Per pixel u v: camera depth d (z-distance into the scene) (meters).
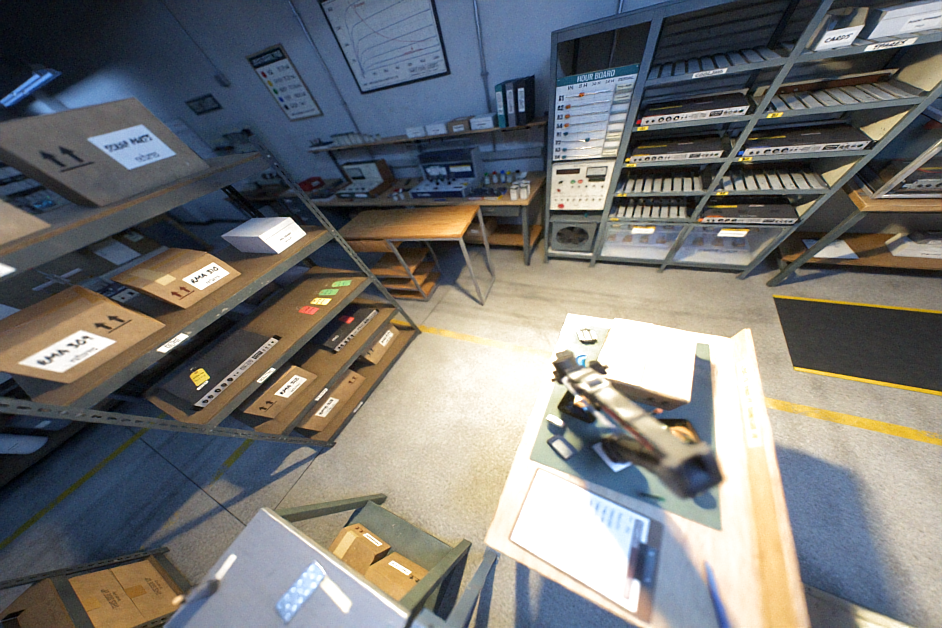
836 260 1.876
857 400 1.429
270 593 0.715
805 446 1.333
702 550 0.637
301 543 0.781
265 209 4.802
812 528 1.137
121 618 1.114
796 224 1.675
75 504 1.832
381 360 2.124
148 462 1.959
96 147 0.761
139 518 1.685
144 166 0.843
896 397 1.407
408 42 1.961
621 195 1.887
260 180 4.052
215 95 2.979
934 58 1.156
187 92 3.076
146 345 0.896
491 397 1.825
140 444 2.086
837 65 1.414
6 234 0.675
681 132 1.890
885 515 1.125
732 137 1.682
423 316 2.530
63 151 0.721
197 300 1.047
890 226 1.955
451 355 2.142
